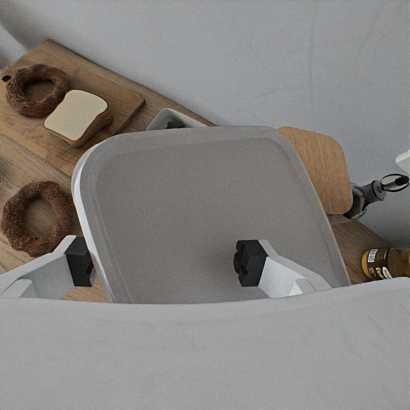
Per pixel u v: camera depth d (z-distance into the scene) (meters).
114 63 0.434
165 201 0.101
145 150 0.104
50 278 0.067
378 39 0.179
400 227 0.385
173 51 0.332
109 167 0.092
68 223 0.330
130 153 0.100
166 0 0.253
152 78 0.424
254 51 0.263
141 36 0.331
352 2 0.168
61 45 0.465
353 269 0.414
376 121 0.247
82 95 0.363
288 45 0.231
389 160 0.282
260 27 0.229
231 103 0.380
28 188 0.328
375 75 0.205
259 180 0.140
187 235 0.101
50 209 0.349
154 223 0.095
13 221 0.310
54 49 0.454
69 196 0.362
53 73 0.385
